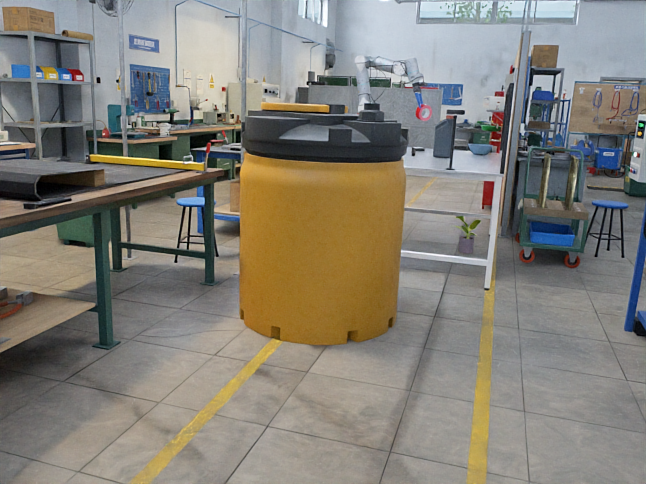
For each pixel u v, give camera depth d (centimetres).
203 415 234.9
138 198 305.4
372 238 301.7
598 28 1390.6
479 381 273.9
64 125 576.5
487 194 728.7
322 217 290.5
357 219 294.5
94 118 617.6
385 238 308.3
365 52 1567.0
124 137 429.4
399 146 304.8
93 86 610.7
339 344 308.5
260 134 294.6
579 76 1424.9
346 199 289.9
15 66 540.7
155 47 785.0
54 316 269.4
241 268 329.6
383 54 1554.0
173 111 818.1
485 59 1480.8
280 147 288.9
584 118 1242.4
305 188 287.9
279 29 1129.6
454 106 1528.1
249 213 311.2
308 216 290.9
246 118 304.3
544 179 469.9
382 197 299.8
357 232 296.2
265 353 294.4
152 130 714.9
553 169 567.5
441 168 407.5
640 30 1365.5
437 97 1109.3
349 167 288.7
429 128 1126.1
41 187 280.0
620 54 1388.4
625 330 344.3
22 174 250.9
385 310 321.9
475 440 225.3
